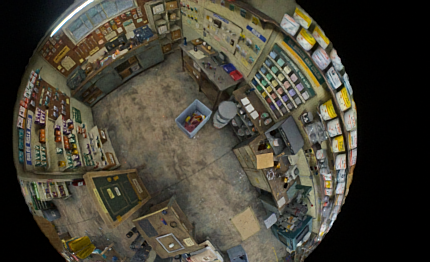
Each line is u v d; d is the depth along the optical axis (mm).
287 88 1054
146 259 1443
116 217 1046
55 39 722
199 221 2172
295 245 839
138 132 2642
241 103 1713
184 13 1698
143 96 2827
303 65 668
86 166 1729
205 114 2507
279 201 1346
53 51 933
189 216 2210
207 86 2594
